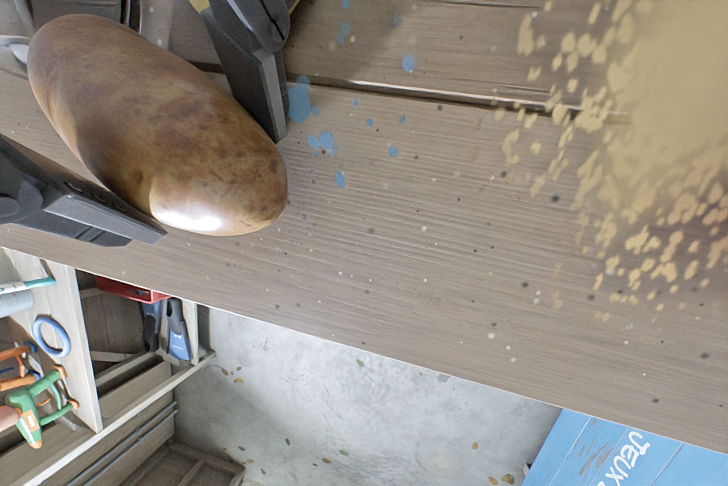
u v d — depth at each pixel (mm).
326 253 117
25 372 806
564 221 93
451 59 88
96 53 63
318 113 101
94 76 60
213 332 1278
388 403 1167
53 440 928
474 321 110
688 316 93
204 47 104
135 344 1214
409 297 114
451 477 1203
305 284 123
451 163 96
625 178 86
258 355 1256
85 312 982
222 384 1363
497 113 89
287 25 63
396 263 111
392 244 109
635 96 79
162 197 68
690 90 76
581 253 95
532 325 106
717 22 71
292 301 127
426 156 97
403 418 1171
